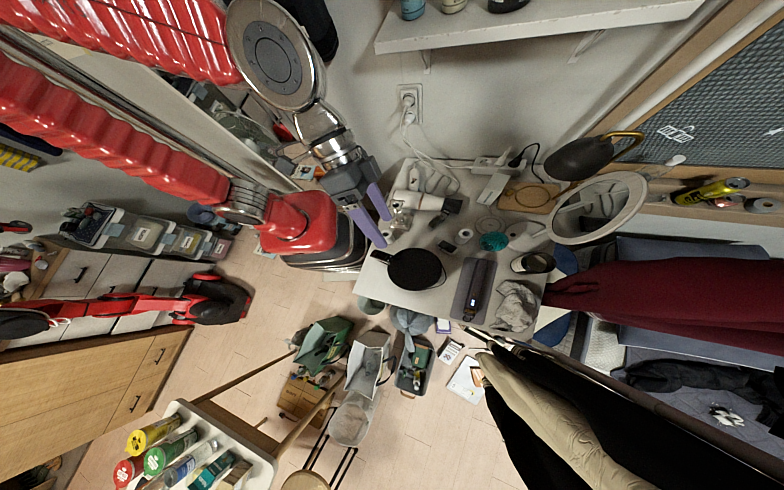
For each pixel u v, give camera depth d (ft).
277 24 0.439
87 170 4.063
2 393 3.077
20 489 5.615
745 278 0.495
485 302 1.782
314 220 2.138
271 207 1.785
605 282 0.892
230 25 0.435
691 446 0.650
